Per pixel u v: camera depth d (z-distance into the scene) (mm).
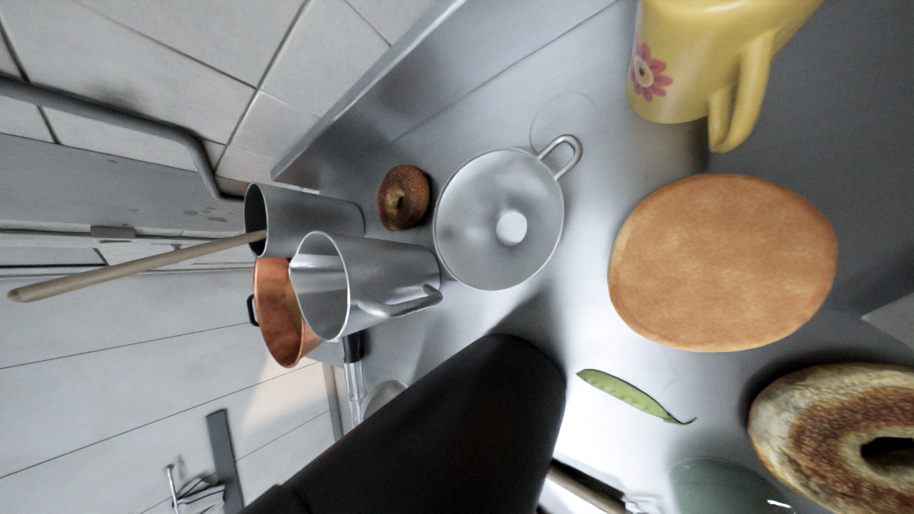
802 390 139
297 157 363
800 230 124
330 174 432
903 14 121
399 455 108
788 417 141
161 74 222
